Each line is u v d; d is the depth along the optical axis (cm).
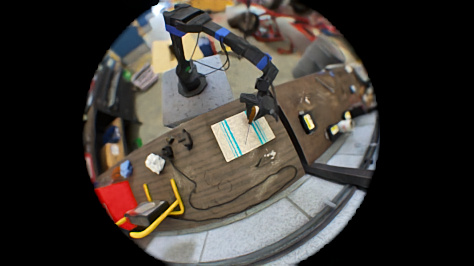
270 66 21.7
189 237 30.1
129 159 37.6
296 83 47.2
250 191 36.4
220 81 54.3
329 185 25.9
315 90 46.9
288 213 26.8
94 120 47.7
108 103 78.6
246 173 37.8
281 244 15.1
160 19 230.5
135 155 38.2
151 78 148.4
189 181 36.9
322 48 73.8
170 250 20.8
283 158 38.9
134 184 35.3
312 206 23.0
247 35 176.9
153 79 142.1
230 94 52.7
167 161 38.2
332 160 37.6
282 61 161.0
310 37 188.6
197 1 140.6
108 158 59.8
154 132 132.9
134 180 35.7
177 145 39.6
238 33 178.3
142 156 38.2
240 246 20.6
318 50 81.2
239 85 147.5
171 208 26.9
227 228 32.0
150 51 172.5
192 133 40.6
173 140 39.9
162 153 36.5
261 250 15.5
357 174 14.8
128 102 117.1
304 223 18.8
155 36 190.1
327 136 41.4
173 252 19.8
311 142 41.1
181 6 11.7
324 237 10.2
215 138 40.3
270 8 80.9
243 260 14.0
